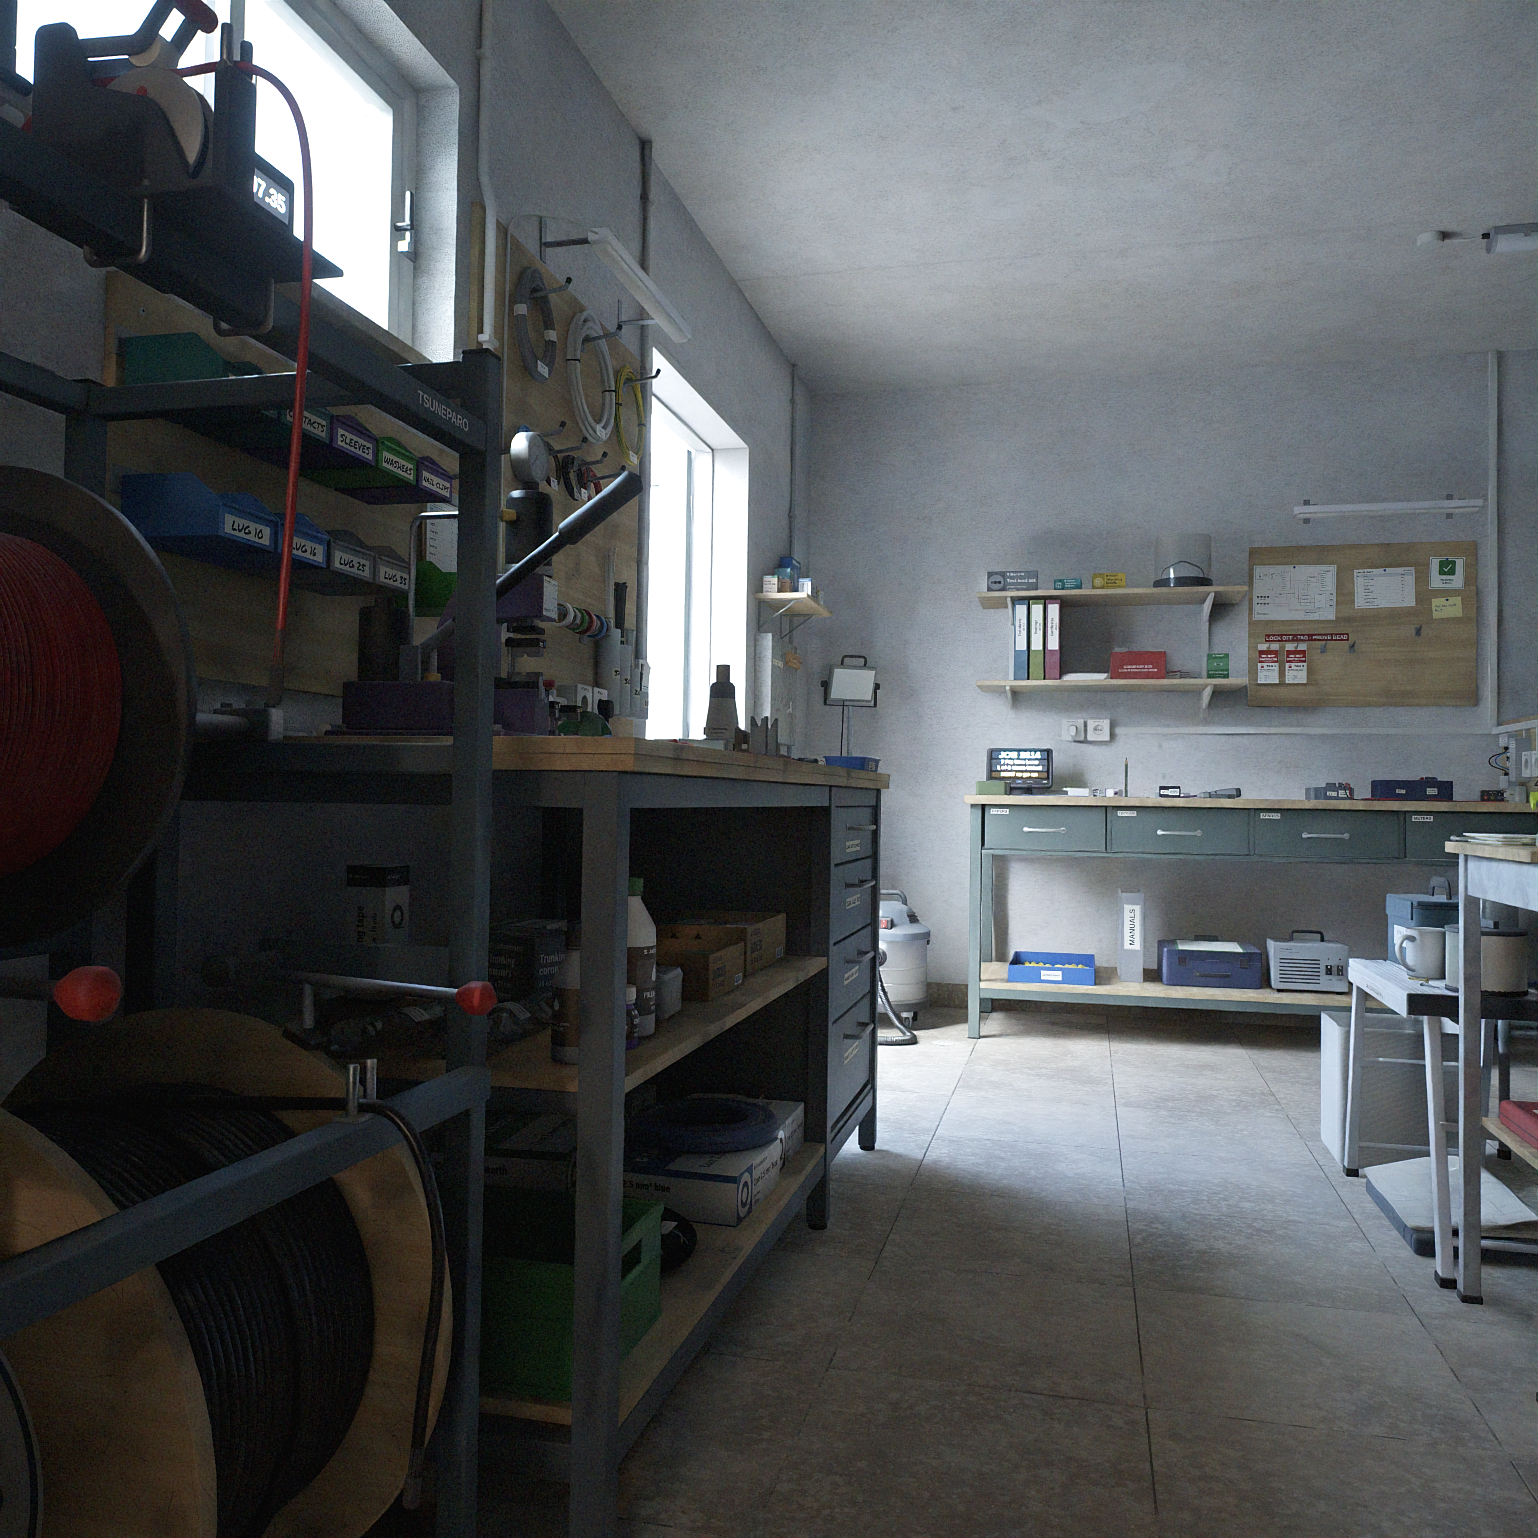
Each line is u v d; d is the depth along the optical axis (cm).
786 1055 252.8
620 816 135.4
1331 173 343.3
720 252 399.0
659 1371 150.7
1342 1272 228.4
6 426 137.9
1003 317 448.9
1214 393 498.7
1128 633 503.8
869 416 531.6
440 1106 112.2
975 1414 173.4
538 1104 139.9
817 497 535.9
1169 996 432.9
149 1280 83.5
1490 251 375.2
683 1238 183.9
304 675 187.8
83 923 135.4
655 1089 252.6
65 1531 83.7
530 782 137.5
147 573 95.9
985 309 441.9
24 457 140.3
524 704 165.2
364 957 124.7
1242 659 493.3
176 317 160.8
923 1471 158.5
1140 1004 435.1
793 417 499.1
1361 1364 190.8
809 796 230.4
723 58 294.2
